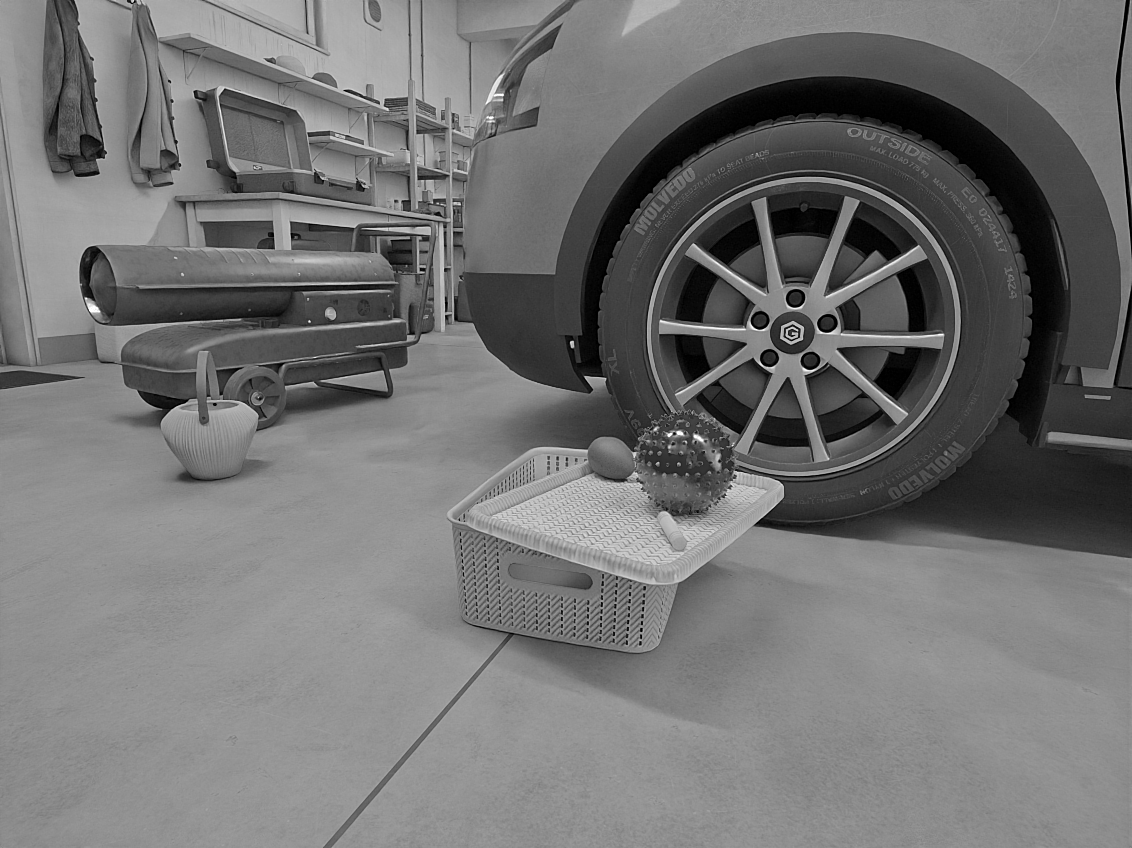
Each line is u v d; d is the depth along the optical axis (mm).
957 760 616
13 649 760
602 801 562
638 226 1147
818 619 869
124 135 3093
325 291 2040
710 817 547
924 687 727
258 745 618
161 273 1672
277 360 1882
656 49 1083
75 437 1691
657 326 1177
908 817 550
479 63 6101
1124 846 522
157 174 3185
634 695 705
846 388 1160
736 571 1006
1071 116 905
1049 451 1751
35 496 1260
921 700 704
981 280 981
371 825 532
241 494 1297
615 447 942
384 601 894
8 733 623
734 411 2183
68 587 910
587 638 791
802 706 692
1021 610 901
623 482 948
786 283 1135
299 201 3279
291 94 4029
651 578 642
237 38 3623
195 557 1014
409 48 5088
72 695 682
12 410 1983
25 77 2681
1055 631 847
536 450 1131
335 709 672
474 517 772
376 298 2200
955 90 938
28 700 672
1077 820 547
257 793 561
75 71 2708
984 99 928
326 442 1695
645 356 1191
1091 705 699
